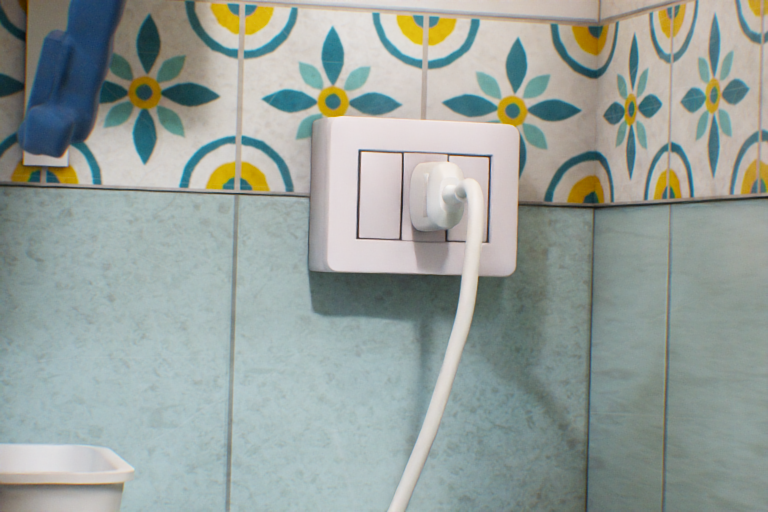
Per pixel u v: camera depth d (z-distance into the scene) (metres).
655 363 1.076
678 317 1.051
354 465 1.122
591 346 1.159
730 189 0.995
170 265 1.094
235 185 1.102
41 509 0.862
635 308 1.103
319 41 1.115
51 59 0.715
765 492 0.955
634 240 1.107
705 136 1.023
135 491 1.089
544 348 1.152
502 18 1.144
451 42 1.135
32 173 1.073
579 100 1.156
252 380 1.106
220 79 1.100
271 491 1.109
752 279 0.974
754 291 0.972
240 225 1.105
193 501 1.098
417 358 1.132
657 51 1.081
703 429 1.020
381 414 1.126
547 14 1.152
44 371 1.076
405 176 1.089
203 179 1.098
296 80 1.112
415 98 1.130
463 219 1.097
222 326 1.102
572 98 1.155
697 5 1.037
